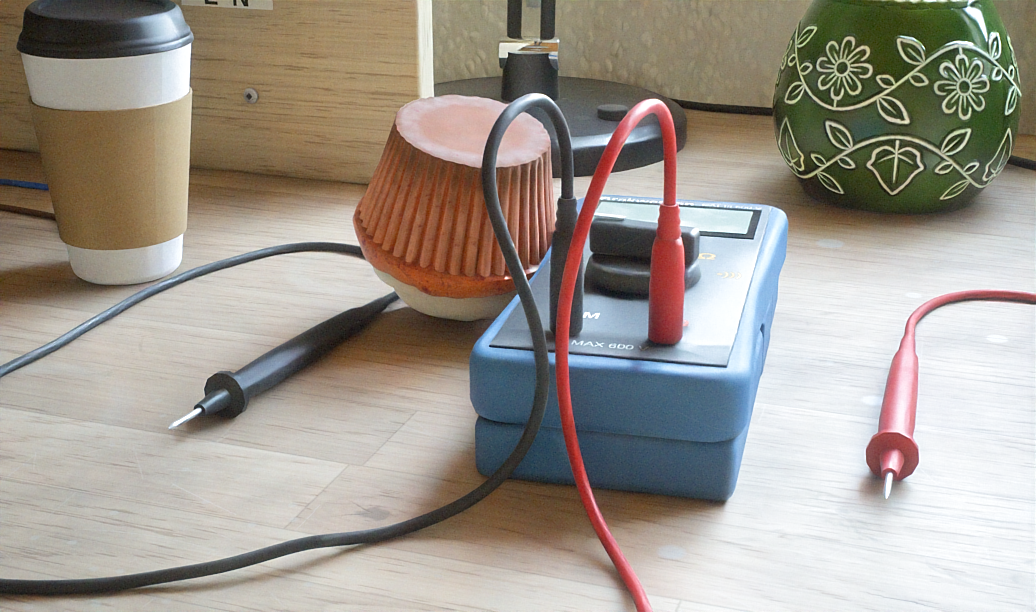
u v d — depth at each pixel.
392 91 0.709
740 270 0.488
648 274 0.463
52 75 0.557
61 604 0.375
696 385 0.410
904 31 0.652
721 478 0.420
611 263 0.473
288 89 0.727
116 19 0.554
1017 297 0.578
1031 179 0.741
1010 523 0.413
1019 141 0.813
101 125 0.561
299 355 0.507
